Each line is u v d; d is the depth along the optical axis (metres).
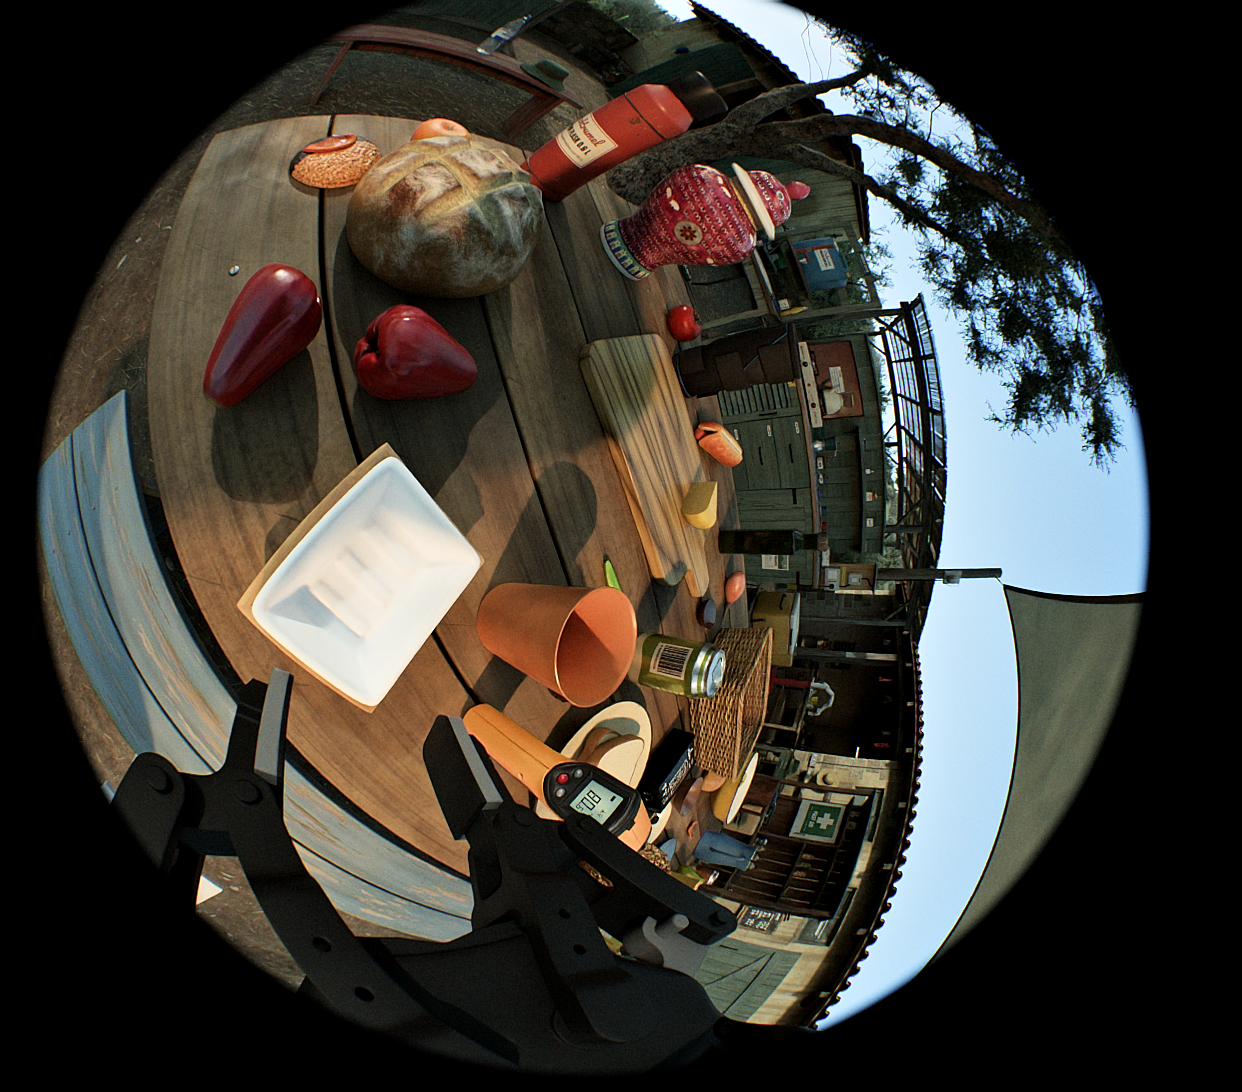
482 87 0.701
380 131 0.111
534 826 0.059
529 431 0.286
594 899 0.052
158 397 0.061
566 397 0.320
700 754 0.558
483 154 0.125
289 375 0.135
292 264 0.114
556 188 0.264
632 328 0.416
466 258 0.163
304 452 0.150
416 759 0.191
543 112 0.801
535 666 0.188
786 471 1.978
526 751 0.186
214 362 0.076
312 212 0.108
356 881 0.266
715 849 0.691
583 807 0.153
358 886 0.263
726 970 0.921
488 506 0.255
